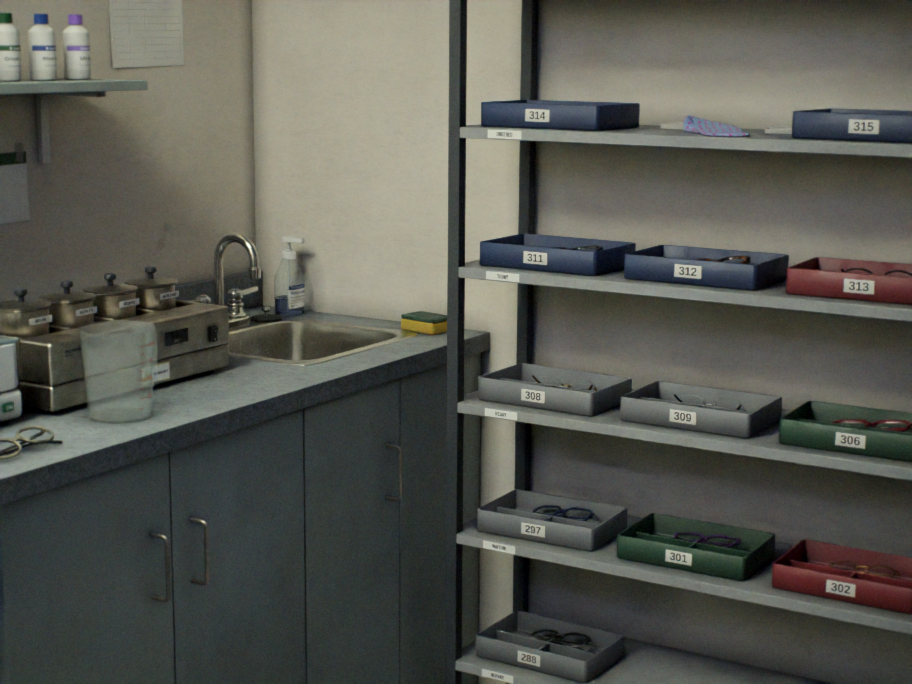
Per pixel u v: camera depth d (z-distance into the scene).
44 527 2.236
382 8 3.263
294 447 2.732
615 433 2.786
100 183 3.100
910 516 2.831
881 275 2.527
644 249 2.832
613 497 3.150
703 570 2.777
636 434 2.764
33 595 2.231
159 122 3.227
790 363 2.908
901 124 2.468
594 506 3.061
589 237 3.089
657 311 3.036
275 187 3.484
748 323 2.940
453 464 2.980
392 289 3.359
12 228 2.916
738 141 2.580
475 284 3.246
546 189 3.124
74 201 3.044
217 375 2.800
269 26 3.425
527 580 3.276
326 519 2.838
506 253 2.892
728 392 2.872
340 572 2.894
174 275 3.315
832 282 2.569
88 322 2.645
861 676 2.928
